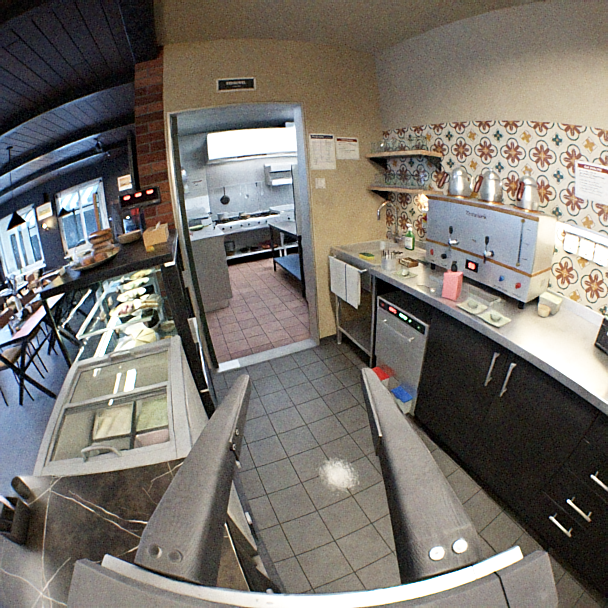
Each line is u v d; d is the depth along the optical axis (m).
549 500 0.710
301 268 3.543
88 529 0.350
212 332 3.043
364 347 2.238
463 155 1.474
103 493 0.449
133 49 0.956
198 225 3.950
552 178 0.963
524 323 1.018
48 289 0.851
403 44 1.421
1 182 2.214
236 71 1.485
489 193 1.186
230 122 4.197
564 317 1.013
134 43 0.892
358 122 1.990
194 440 0.713
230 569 0.340
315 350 2.614
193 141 4.591
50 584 0.183
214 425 0.105
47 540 0.278
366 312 2.768
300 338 2.819
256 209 5.669
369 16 1.092
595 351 0.740
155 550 0.051
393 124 1.947
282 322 3.141
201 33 1.157
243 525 0.949
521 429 0.909
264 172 5.412
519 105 0.941
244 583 0.316
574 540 0.506
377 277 1.800
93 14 0.508
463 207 1.293
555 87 0.673
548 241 1.008
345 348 2.605
